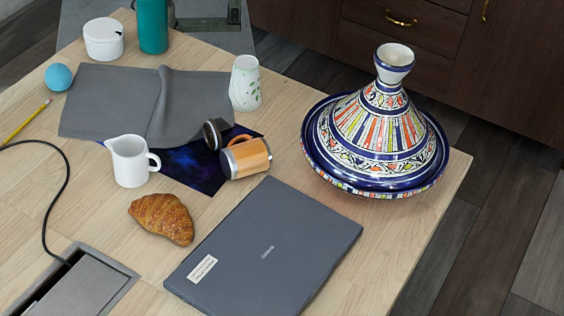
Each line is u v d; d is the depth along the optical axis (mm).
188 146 1534
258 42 3037
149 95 1636
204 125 1523
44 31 2986
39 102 1599
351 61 2743
